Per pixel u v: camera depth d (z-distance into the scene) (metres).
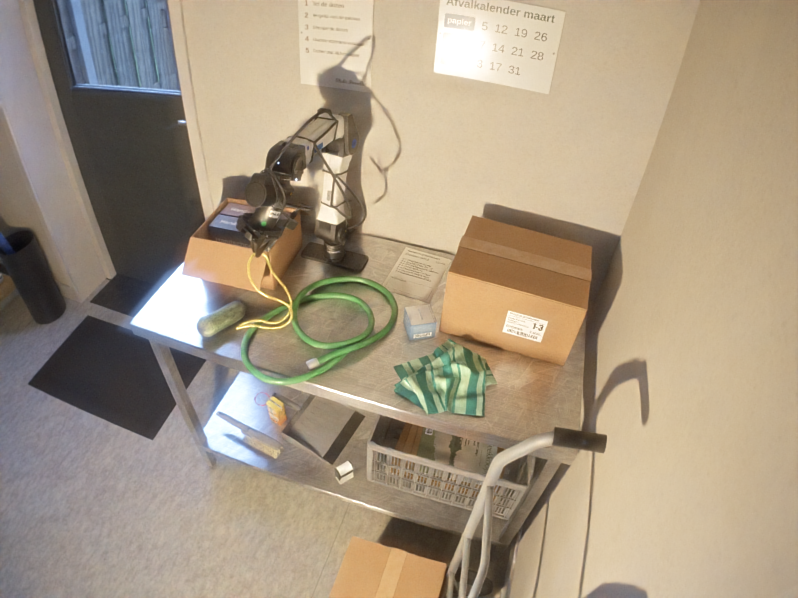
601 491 0.950
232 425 1.829
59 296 2.388
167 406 2.079
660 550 0.601
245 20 1.256
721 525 0.473
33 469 1.781
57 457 1.839
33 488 1.721
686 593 0.492
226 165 1.615
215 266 1.334
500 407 1.173
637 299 1.063
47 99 1.903
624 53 1.051
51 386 2.083
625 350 1.064
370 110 1.347
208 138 1.560
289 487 1.874
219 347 1.249
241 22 1.262
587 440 0.783
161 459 1.901
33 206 2.098
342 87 1.317
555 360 1.270
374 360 1.255
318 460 1.755
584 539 0.957
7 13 1.567
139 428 1.984
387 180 1.484
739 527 0.436
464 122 1.294
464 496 1.588
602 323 1.359
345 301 1.399
